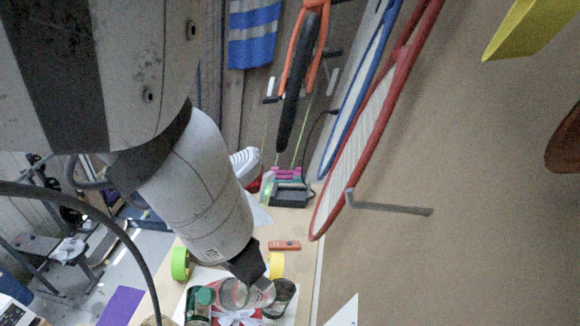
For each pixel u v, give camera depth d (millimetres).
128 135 84
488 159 178
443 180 221
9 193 88
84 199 2701
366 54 560
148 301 742
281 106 1565
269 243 764
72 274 2264
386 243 294
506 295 139
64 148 82
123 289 2010
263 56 1344
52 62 61
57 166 2296
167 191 137
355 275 360
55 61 61
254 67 1459
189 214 152
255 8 1225
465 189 192
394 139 355
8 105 66
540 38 131
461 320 164
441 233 205
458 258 180
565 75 140
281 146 931
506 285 141
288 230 803
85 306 1992
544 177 136
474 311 156
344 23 1197
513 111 168
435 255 205
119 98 72
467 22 252
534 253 131
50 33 57
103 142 83
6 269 2092
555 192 129
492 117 185
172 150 131
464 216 186
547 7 122
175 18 64
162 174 135
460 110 225
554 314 115
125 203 2780
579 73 133
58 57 61
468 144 202
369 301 296
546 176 135
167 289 755
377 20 803
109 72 67
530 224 137
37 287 2200
